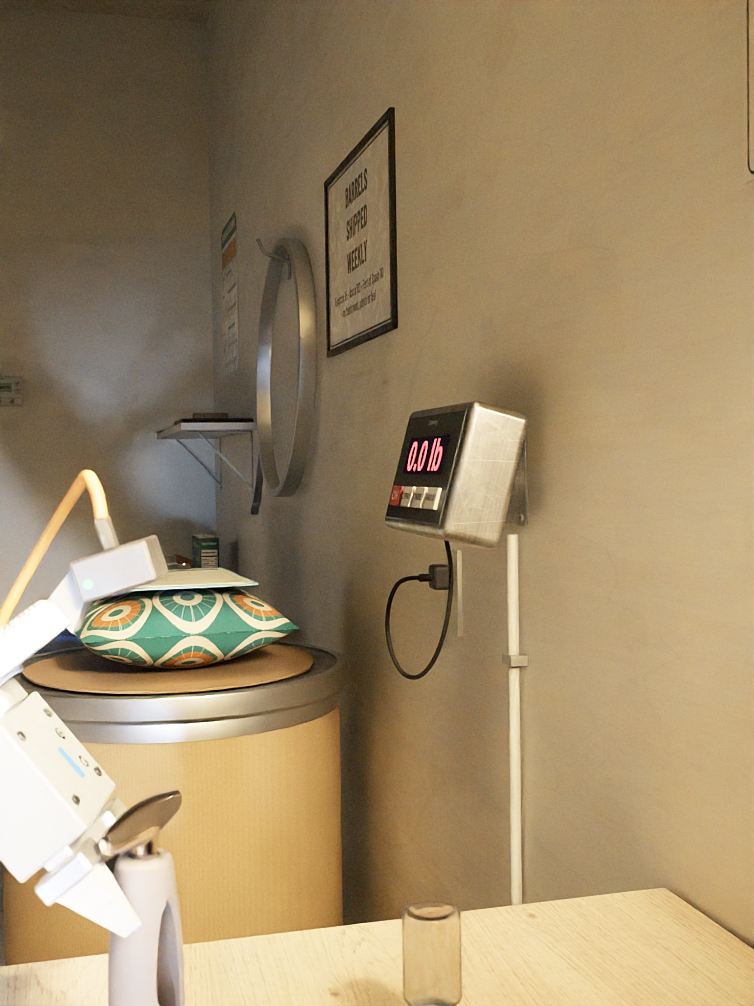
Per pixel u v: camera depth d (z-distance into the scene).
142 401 4.083
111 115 4.030
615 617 1.104
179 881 1.704
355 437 2.096
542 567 1.273
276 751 1.770
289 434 2.728
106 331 4.045
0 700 0.619
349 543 2.160
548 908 0.961
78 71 3.997
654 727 1.034
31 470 3.992
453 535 1.215
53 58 3.975
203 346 4.134
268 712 1.743
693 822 0.972
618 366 1.087
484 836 1.475
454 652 1.575
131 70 4.043
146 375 4.085
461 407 1.247
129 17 4.037
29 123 3.960
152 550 0.628
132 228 4.059
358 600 2.101
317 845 1.850
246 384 3.373
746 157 0.872
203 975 0.842
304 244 2.507
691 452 0.962
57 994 0.815
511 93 1.331
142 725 1.691
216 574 1.979
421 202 1.676
